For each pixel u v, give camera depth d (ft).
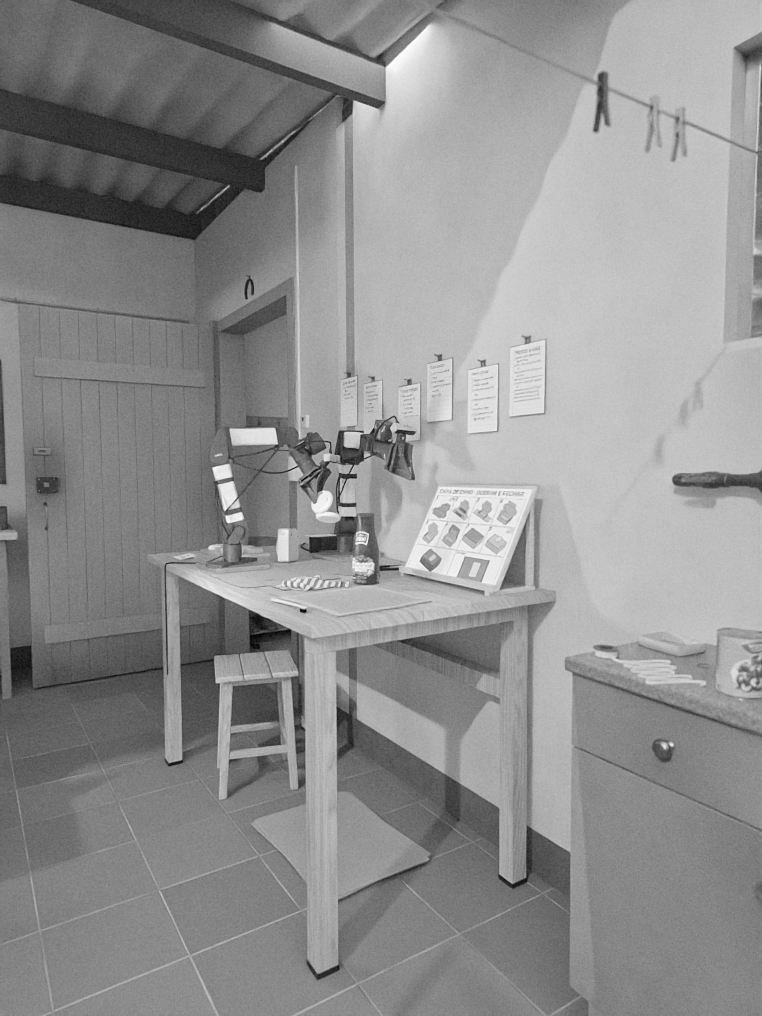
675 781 3.838
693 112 4.736
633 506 5.264
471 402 6.850
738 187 4.610
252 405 15.488
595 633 5.630
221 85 8.726
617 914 4.225
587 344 5.591
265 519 15.802
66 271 13.260
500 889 6.119
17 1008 4.818
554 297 5.880
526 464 6.244
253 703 11.041
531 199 6.073
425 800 7.763
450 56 6.976
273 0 7.047
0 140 10.854
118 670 12.539
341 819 7.249
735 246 4.628
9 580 12.984
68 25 7.685
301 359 10.261
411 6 6.987
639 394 5.181
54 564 11.860
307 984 5.008
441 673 6.925
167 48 8.152
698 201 4.724
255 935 5.534
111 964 5.228
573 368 5.726
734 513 4.580
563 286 5.789
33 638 11.739
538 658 6.205
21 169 12.482
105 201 13.352
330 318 9.416
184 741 9.503
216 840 6.951
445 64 7.049
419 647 7.314
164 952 5.349
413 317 7.704
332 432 9.491
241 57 7.173
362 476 8.821
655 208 5.011
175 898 6.019
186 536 13.105
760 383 4.402
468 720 7.117
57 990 4.977
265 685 11.969
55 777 8.421
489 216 6.554
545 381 6.005
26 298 12.909
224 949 5.377
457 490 6.796
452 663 6.760
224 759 7.807
